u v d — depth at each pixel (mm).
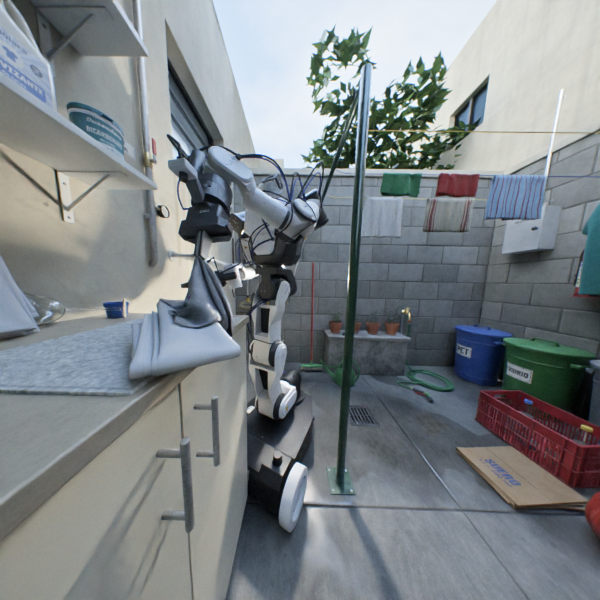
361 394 1564
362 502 791
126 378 216
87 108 456
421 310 2065
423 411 1369
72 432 143
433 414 1340
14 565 111
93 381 208
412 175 1183
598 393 1040
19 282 435
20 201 434
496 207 1191
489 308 1968
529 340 1434
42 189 471
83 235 565
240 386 606
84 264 570
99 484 160
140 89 733
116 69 657
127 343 333
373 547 656
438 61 2695
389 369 1889
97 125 471
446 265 1996
